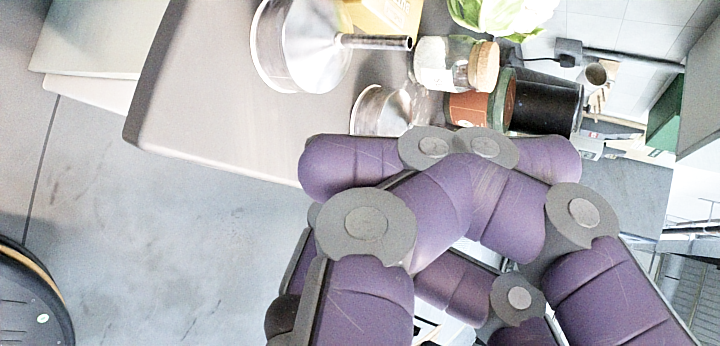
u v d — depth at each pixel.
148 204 1.009
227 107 0.212
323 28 0.211
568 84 0.705
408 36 0.191
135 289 1.005
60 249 0.774
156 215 1.042
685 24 0.608
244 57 0.213
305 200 1.710
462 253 0.118
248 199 1.391
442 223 0.074
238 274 1.422
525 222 0.074
